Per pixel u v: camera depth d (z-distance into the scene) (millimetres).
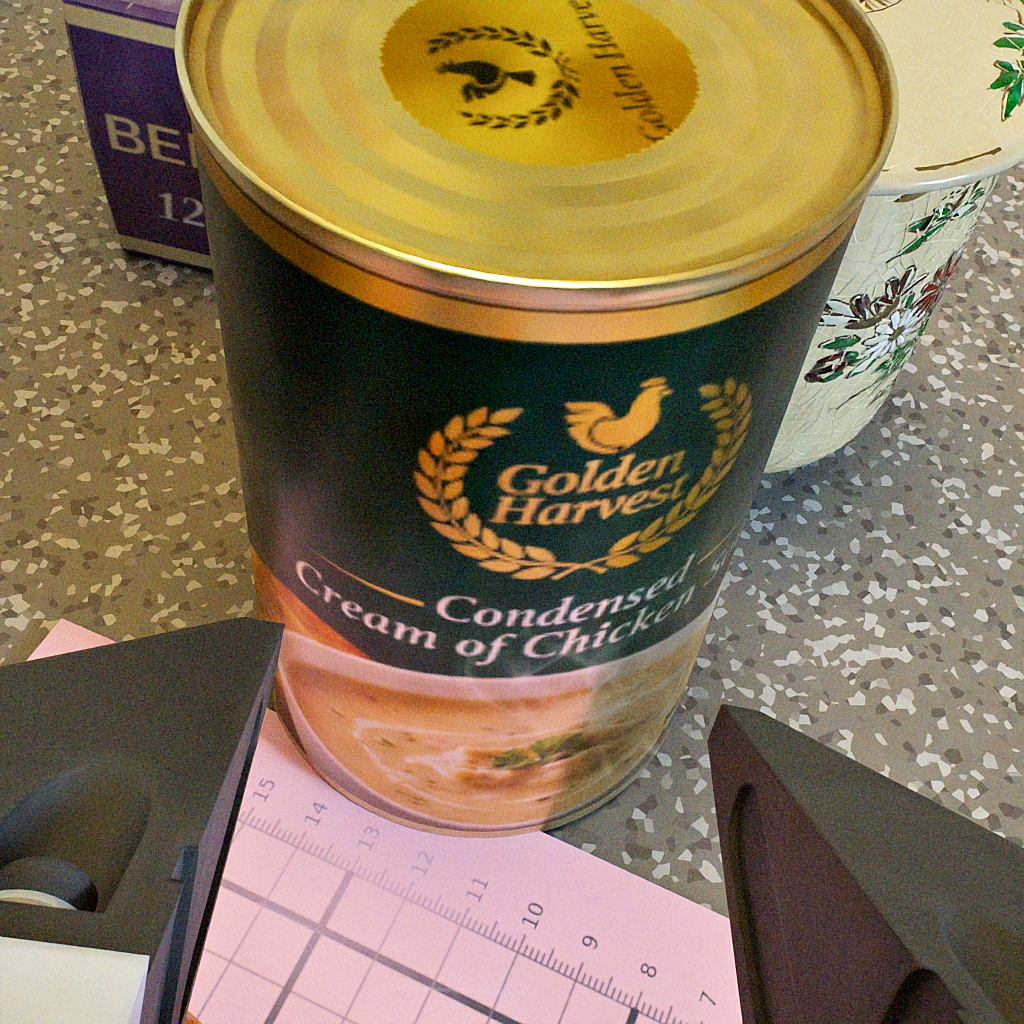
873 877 94
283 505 168
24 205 308
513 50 149
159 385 277
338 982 202
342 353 136
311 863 213
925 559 264
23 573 246
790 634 250
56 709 92
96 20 251
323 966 203
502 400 134
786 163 140
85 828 80
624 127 141
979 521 271
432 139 137
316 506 161
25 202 308
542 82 145
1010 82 200
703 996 205
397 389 136
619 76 147
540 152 137
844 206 131
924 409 289
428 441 141
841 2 157
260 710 116
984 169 192
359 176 132
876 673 246
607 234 130
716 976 207
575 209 132
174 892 70
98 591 245
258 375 152
